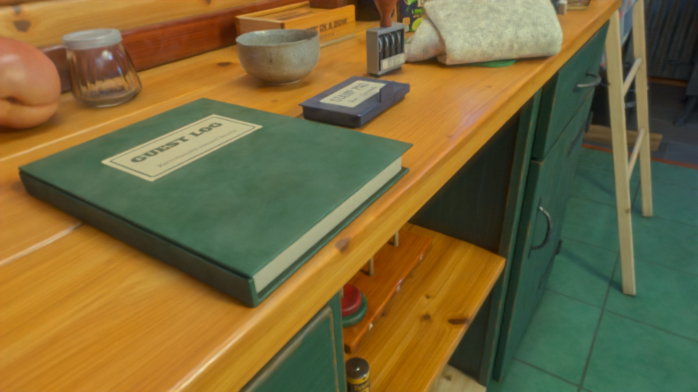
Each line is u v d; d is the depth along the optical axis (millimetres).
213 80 540
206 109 394
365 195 287
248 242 226
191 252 226
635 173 2057
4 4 470
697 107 2698
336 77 532
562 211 1199
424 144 364
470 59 535
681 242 1620
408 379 631
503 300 919
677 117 2580
